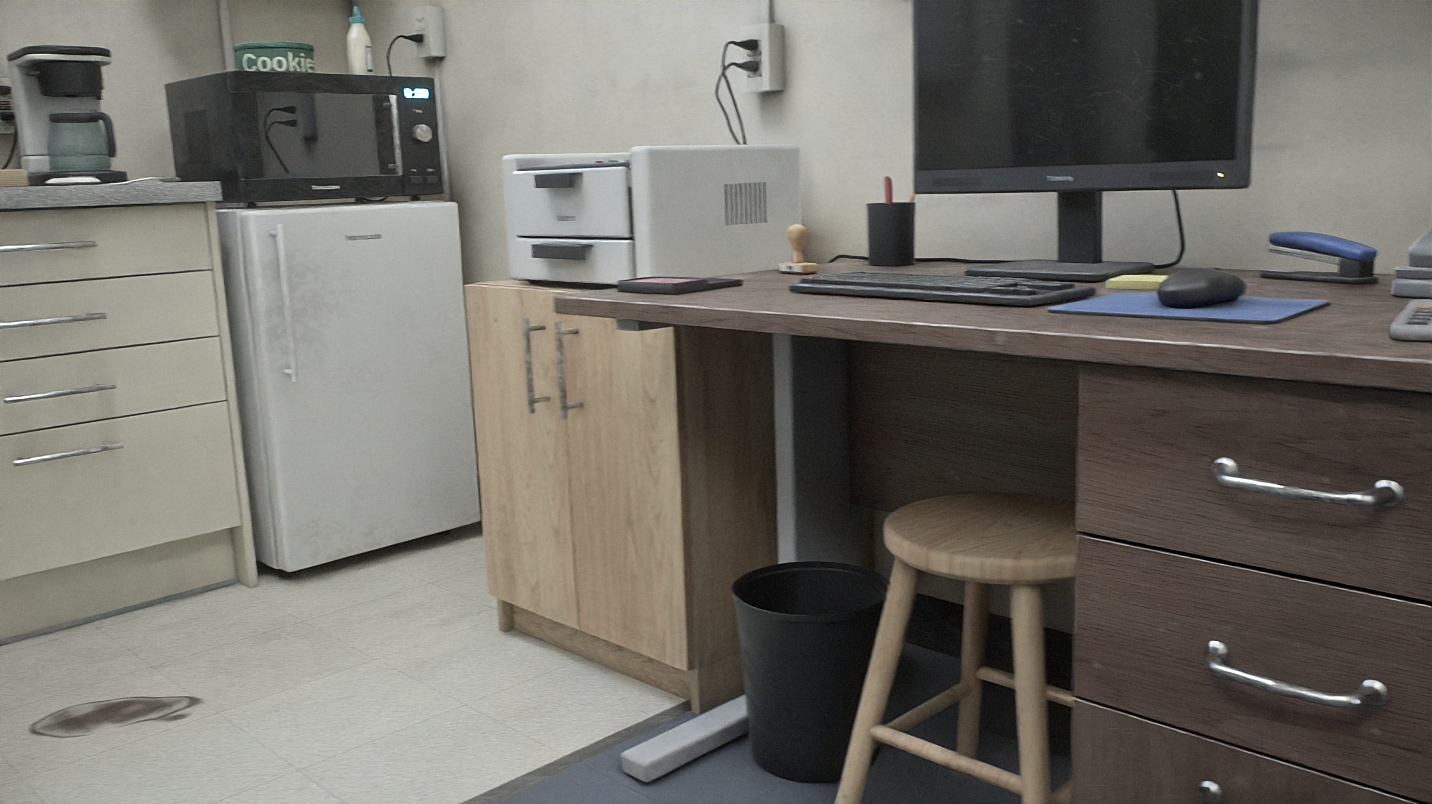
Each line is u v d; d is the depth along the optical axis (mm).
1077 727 1174
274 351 2588
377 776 1816
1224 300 1234
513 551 2269
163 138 3011
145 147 2983
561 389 2007
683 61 2443
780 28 2235
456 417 2935
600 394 2003
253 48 2683
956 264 1914
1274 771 1040
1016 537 1419
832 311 1331
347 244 2681
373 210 2717
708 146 1986
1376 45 1545
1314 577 989
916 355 1880
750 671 1762
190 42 3032
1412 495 926
